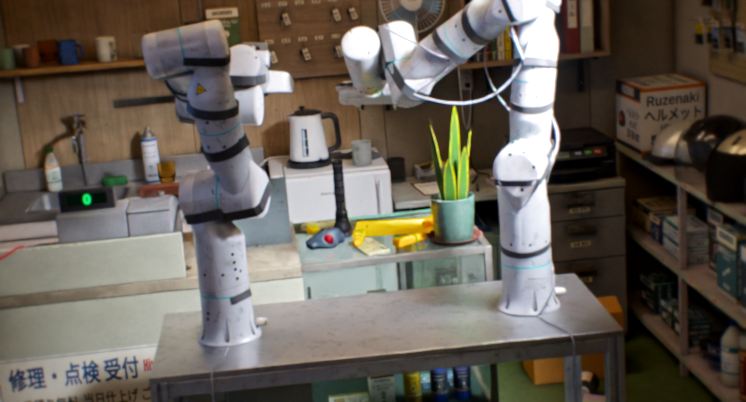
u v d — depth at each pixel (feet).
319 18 16.286
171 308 10.776
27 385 10.796
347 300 10.429
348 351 9.225
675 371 15.306
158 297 10.739
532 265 9.632
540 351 9.230
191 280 10.729
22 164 16.359
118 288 10.673
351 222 12.284
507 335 9.301
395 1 16.400
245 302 9.590
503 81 16.825
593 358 15.187
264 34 16.256
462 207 10.985
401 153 16.906
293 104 16.578
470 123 16.914
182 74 8.711
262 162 16.396
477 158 17.045
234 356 9.312
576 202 15.724
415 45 10.148
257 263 10.987
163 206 10.997
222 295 9.476
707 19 15.173
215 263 9.413
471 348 9.170
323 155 15.694
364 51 10.028
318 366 9.103
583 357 15.172
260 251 11.373
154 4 16.060
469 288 10.494
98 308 10.703
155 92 16.332
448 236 11.062
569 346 9.239
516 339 9.203
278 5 16.186
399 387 12.003
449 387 11.907
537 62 9.423
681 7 16.570
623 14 16.790
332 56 16.425
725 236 13.547
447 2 16.481
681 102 15.878
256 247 11.521
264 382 9.102
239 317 9.557
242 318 9.576
